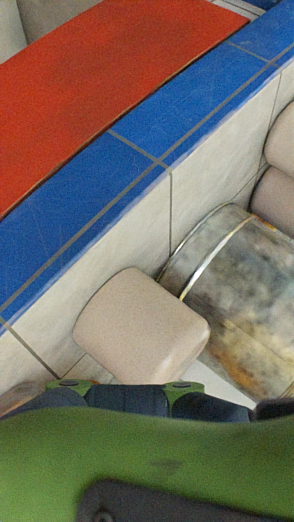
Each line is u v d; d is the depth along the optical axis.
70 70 0.379
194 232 0.435
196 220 0.432
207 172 0.378
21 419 0.076
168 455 0.057
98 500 0.054
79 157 0.327
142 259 0.381
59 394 0.132
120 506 0.053
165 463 0.056
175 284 0.431
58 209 0.307
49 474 0.062
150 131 0.337
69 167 0.323
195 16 0.414
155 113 0.346
